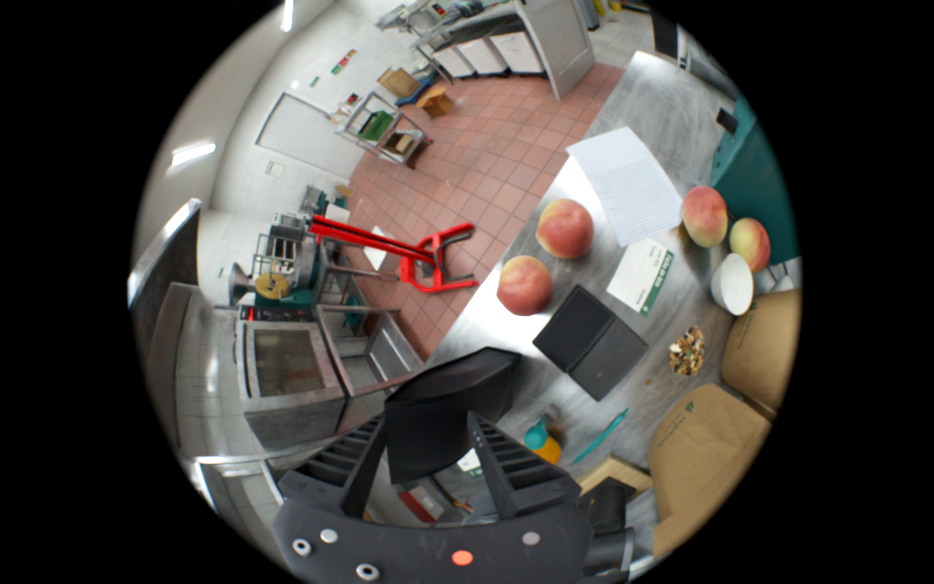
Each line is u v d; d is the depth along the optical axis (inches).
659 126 6.47
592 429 8.36
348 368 60.32
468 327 13.72
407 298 67.36
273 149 64.23
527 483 2.61
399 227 74.36
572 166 10.58
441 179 65.03
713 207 3.74
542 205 11.64
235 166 47.36
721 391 2.96
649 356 7.38
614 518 3.19
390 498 29.28
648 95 6.23
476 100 61.42
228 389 21.05
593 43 29.68
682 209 5.86
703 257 5.70
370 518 16.60
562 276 10.70
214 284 33.89
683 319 6.40
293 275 51.09
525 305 9.08
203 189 29.25
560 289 10.70
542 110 45.79
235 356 18.15
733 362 2.98
